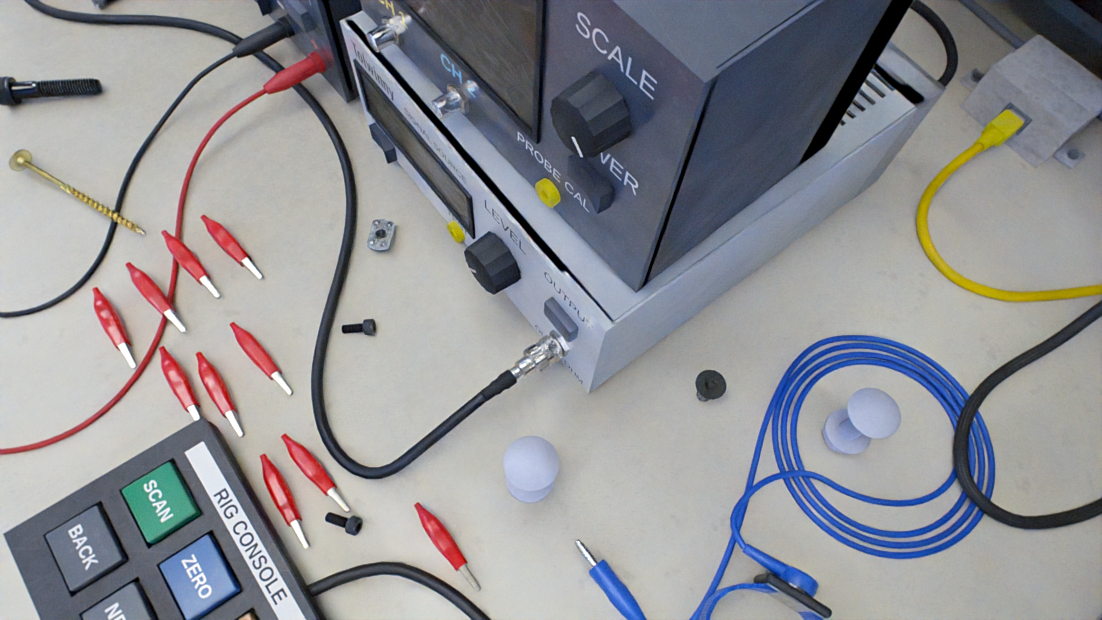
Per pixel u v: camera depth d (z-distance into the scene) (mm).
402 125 398
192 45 486
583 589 364
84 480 373
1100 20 550
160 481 352
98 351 400
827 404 409
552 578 365
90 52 479
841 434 385
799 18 220
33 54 476
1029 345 429
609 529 376
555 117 252
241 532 347
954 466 396
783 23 218
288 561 350
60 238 425
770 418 404
